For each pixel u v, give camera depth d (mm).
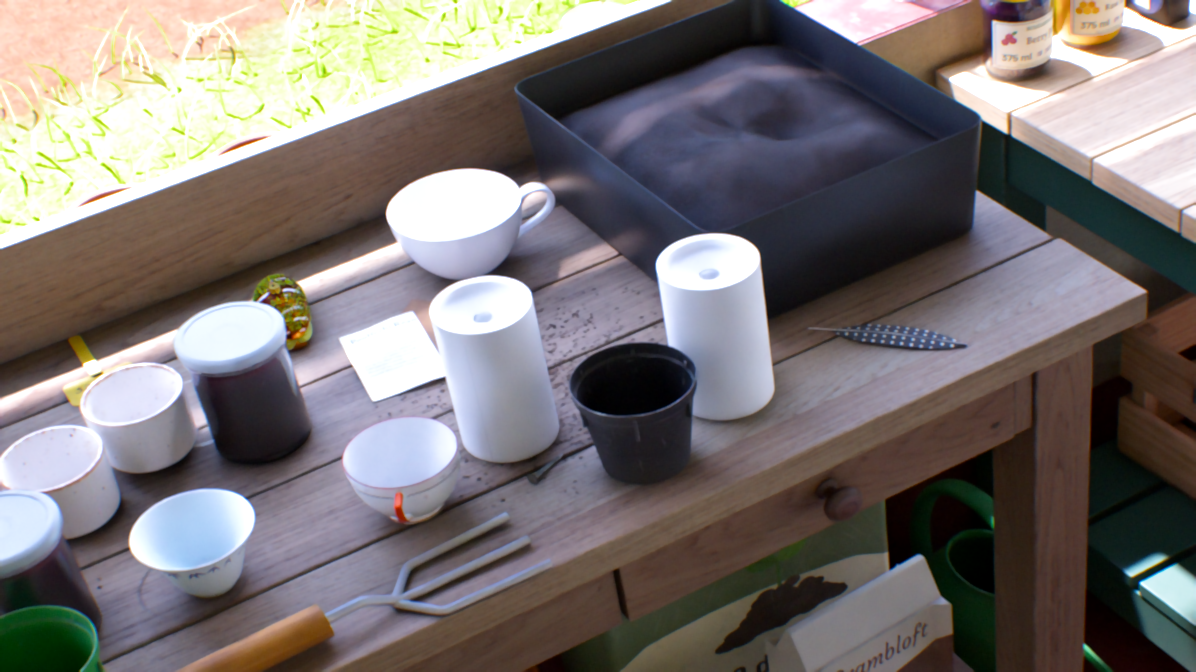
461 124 1833
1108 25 2095
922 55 2111
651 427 1442
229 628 1424
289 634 1372
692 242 1508
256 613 1433
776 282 1613
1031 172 2107
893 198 1625
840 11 2117
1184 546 2329
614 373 1510
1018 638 1884
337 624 1413
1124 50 2103
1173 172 1906
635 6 1873
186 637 1422
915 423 1546
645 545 1467
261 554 1484
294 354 1687
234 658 1361
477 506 1496
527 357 1479
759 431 1525
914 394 1536
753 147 1668
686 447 1487
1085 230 2403
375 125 1787
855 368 1572
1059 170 2060
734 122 1731
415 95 1791
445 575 1429
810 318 1633
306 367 1669
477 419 1507
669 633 2017
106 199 1710
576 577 1448
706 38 1863
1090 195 2031
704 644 2054
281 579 1459
